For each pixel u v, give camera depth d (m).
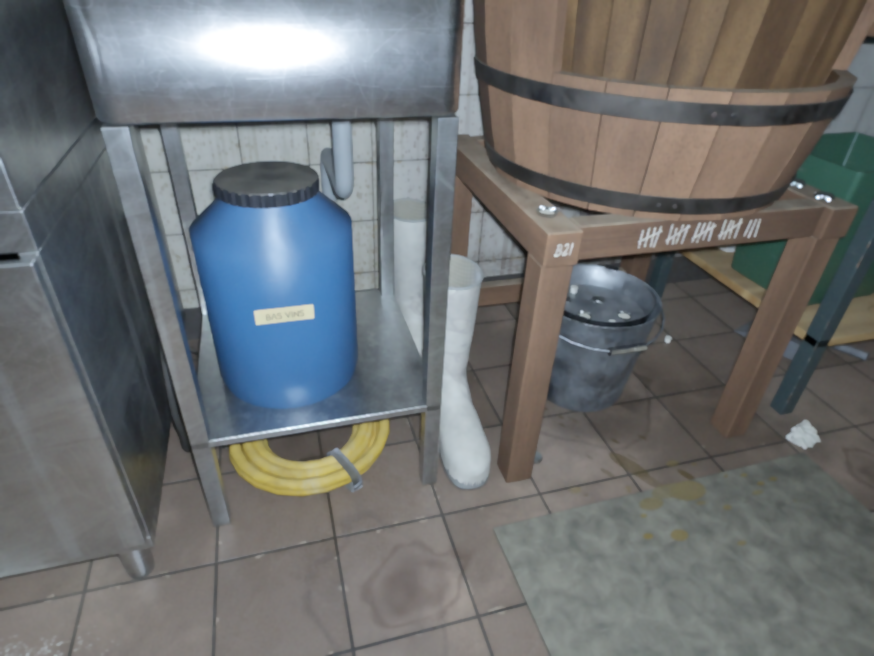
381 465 1.180
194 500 1.088
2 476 0.712
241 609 0.915
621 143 0.822
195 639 0.873
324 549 1.011
